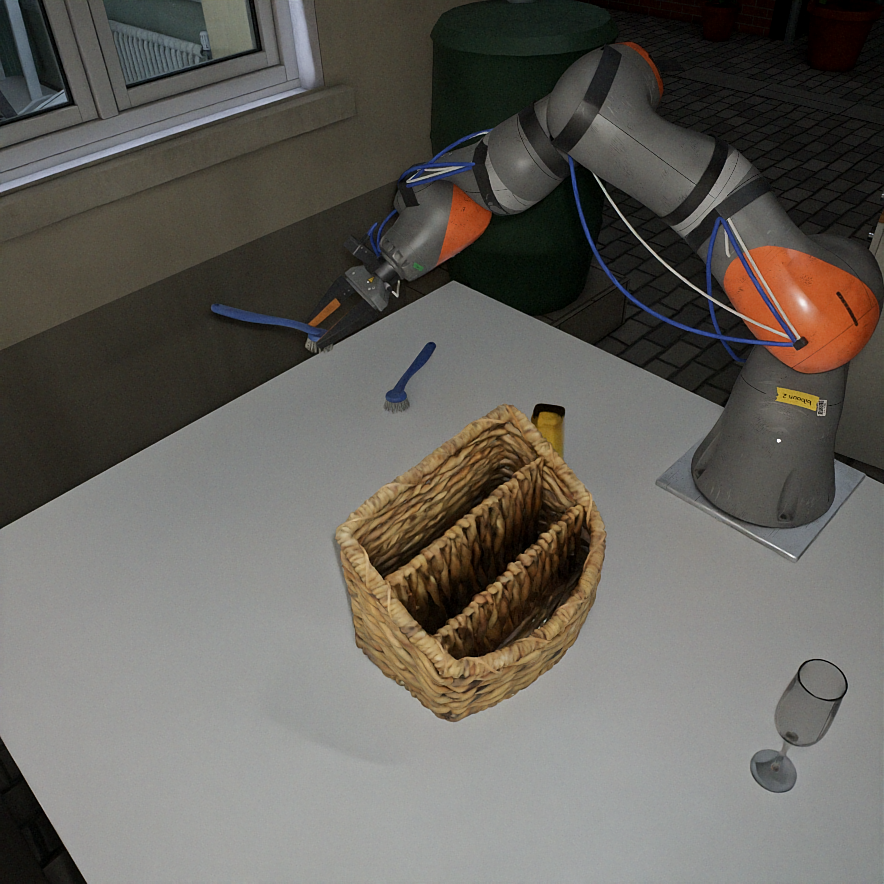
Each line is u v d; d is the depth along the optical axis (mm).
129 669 1122
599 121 1014
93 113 2121
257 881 896
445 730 1033
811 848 894
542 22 2201
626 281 2897
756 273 1037
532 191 1213
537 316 2737
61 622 1190
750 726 1016
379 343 1730
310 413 1554
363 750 1016
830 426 1180
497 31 2171
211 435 1515
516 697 1065
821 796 940
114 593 1229
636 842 912
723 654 1100
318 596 1210
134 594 1226
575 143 1045
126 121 2176
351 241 1345
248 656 1132
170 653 1141
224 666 1121
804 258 1013
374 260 1372
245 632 1164
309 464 1440
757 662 1088
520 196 1220
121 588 1237
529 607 1125
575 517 1113
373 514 992
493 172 1205
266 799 970
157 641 1157
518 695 1067
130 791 983
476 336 1735
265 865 909
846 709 1026
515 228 2473
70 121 2088
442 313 1813
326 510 1350
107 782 993
